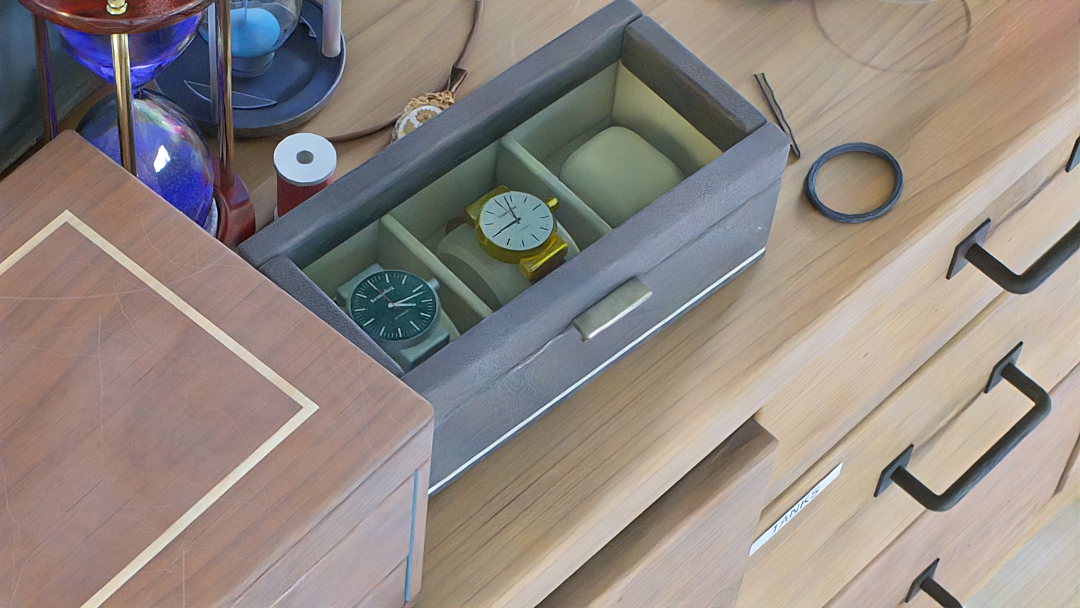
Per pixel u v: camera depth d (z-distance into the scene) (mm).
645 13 1285
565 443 1167
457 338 1090
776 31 1283
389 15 1279
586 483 1158
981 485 1795
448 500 1151
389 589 1085
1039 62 1280
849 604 1732
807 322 1202
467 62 1267
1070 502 2176
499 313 1095
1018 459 1830
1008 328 1573
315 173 1177
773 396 1315
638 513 1184
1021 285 1382
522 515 1149
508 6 1284
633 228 1117
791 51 1277
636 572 1212
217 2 1102
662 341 1194
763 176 1150
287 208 1197
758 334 1197
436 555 1139
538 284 1102
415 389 1076
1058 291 1606
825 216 1230
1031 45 1285
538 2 1286
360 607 1071
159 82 1240
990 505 1859
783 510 1465
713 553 1282
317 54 1254
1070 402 1837
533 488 1156
